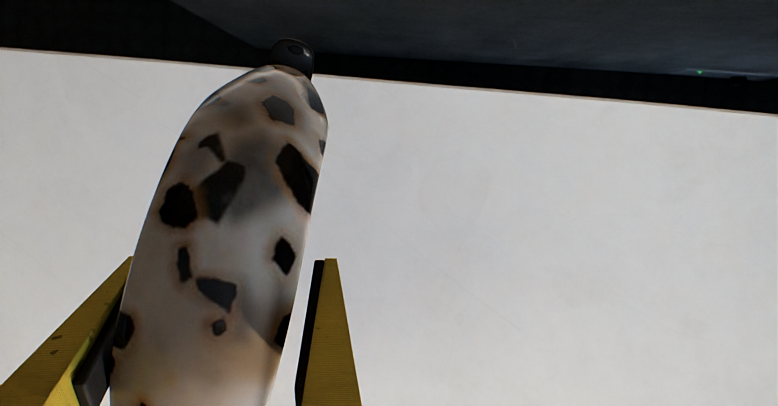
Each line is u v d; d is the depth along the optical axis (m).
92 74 0.324
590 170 0.318
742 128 0.312
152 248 0.096
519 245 0.323
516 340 0.329
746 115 0.311
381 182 0.323
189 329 0.094
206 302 0.094
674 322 0.324
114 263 0.334
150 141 0.326
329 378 0.089
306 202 0.103
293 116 0.111
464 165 0.320
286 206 0.100
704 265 0.320
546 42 0.814
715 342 0.324
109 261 0.334
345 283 0.330
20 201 0.333
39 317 0.339
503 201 0.321
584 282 0.324
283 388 0.337
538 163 0.319
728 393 0.327
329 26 0.799
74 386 0.091
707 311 0.323
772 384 0.325
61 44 1.155
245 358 0.096
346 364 0.091
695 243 0.319
